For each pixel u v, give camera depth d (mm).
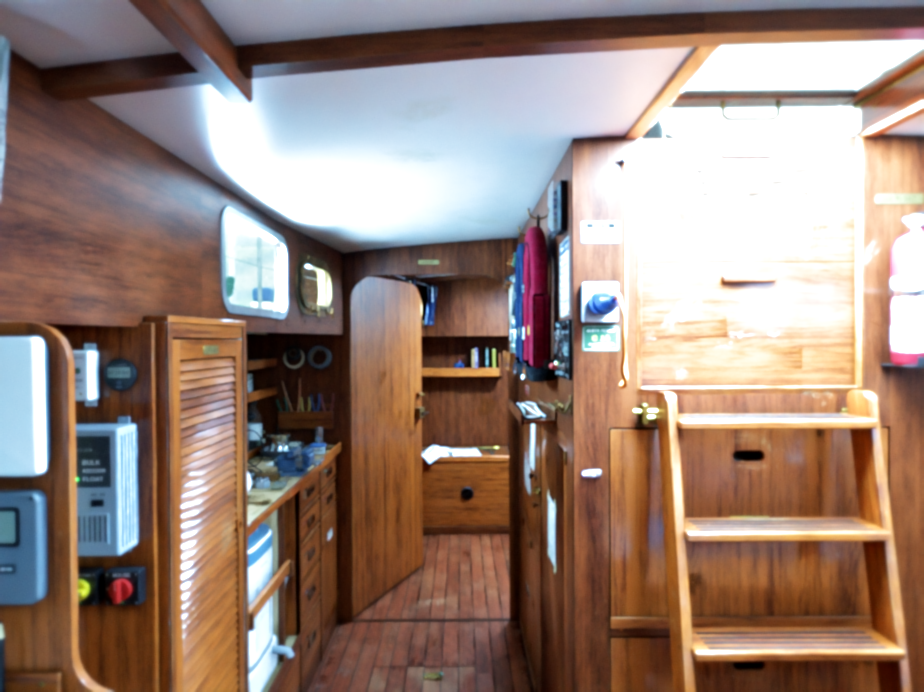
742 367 1667
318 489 2837
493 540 4588
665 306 1664
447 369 5118
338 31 1009
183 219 1542
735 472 1660
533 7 981
